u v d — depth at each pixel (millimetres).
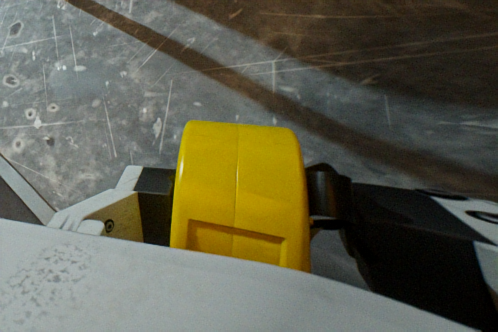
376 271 81
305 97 278
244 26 327
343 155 253
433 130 245
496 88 247
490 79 249
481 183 232
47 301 60
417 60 262
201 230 86
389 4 284
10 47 468
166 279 60
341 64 277
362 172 246
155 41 366
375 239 79
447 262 77
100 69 384
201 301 54
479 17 264
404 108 253
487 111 243
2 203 1303
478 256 74
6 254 73
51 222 94
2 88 442
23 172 375
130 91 355
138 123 337
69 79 398
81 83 388
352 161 250
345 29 287
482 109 244
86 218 93
